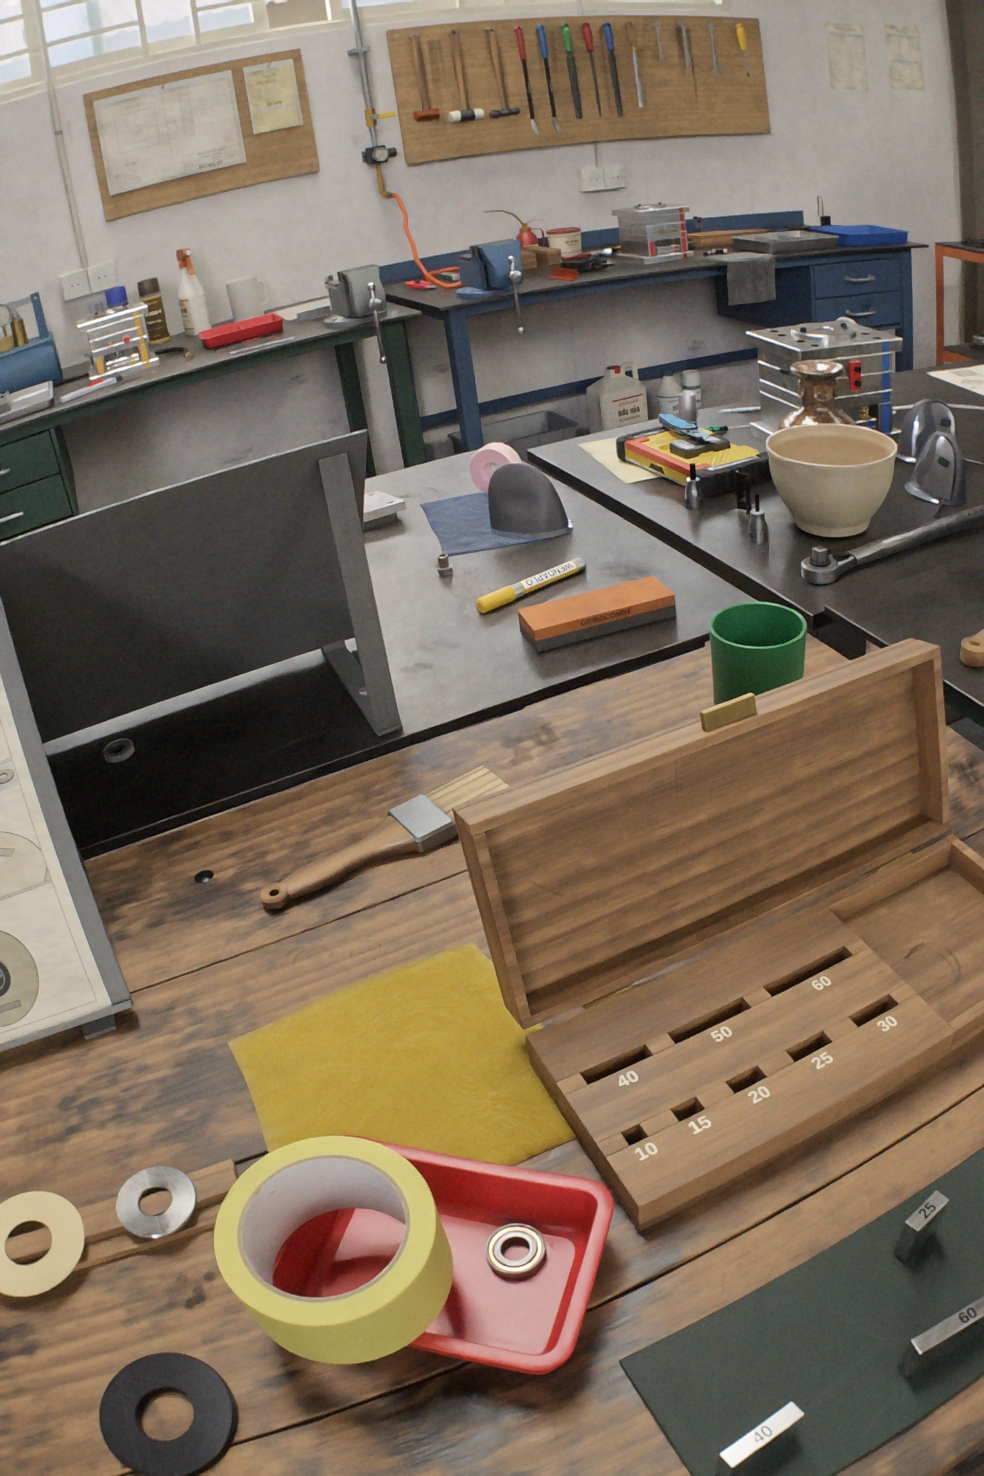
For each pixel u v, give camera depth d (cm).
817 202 336.1
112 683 94.0
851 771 65.8
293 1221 47.3
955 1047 55.0
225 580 87.7
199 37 248.2
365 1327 39.3
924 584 104.1
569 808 58.6
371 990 66.7
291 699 99.7
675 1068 55.1
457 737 90.5
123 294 270.5
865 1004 56.7
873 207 368.1
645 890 62.0
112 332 241.2
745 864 64.4
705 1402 40.5
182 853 81.4
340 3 261.7
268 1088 60.5
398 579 119.5
